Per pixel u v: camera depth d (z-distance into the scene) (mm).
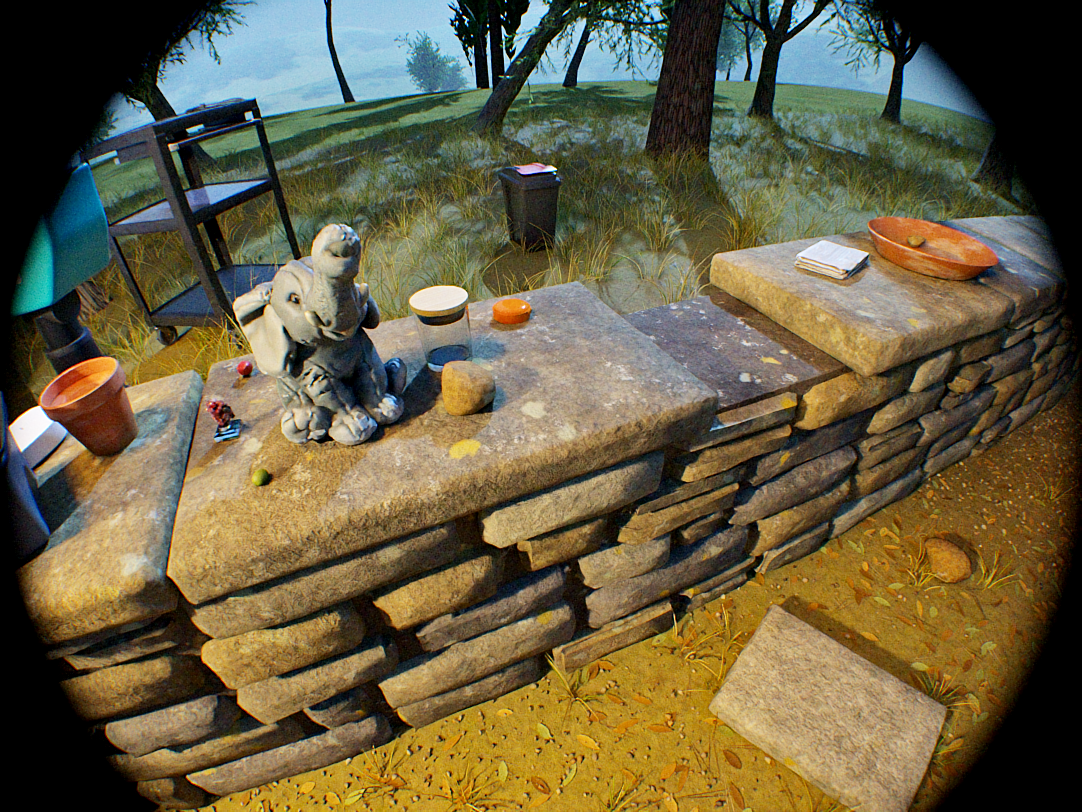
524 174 2819
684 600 1146
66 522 492
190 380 726
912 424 1092
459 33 22237
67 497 524
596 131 7180
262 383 703
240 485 538
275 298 491
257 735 751
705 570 1022
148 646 531
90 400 524
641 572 874
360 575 585
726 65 37880
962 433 1302
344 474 548
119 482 545
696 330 936
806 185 4325
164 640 536
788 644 1009
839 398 828
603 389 663
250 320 538
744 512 940
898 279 948
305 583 553
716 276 1065
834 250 1001
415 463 559
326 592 576
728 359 851
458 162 5380
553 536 730
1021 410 1527
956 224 1323
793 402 787
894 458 1153
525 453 567
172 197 1719
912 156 5980
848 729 859
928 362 908
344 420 569
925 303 860
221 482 542
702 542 976
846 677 941
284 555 497
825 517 1119
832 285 919
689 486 789
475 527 676
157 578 458
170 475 566
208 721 654
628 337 771
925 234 1098
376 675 747
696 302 1032
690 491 800
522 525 650
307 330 495
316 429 561
